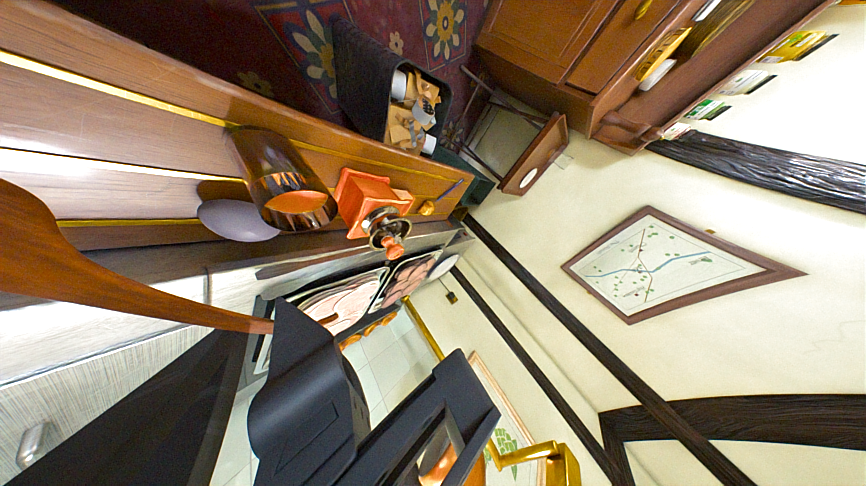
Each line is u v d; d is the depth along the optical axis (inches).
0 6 7.12
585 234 51.19
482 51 44.34
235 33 27.94
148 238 11.31
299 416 2.46
